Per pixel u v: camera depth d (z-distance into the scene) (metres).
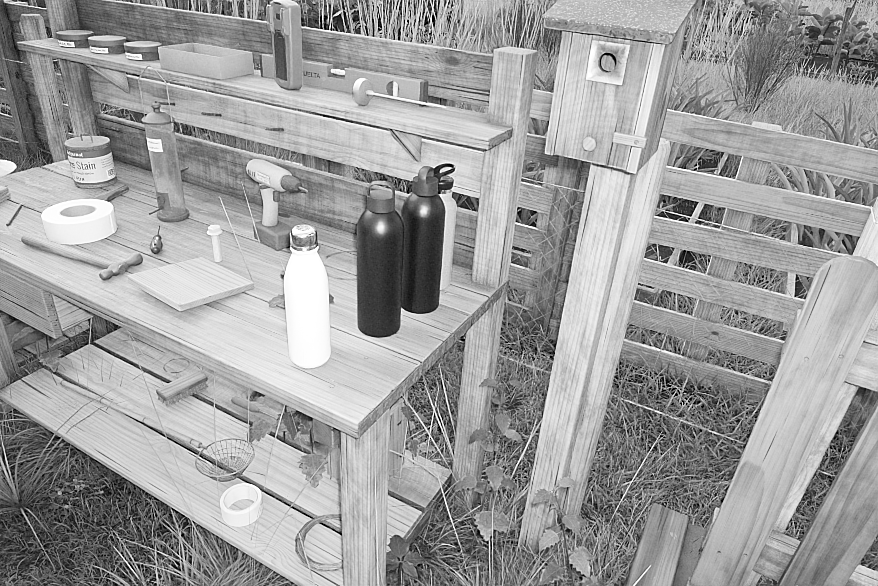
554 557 1.646
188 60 1.422
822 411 0.955
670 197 3.836
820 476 2.059
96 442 1.716
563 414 1.392
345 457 1.076
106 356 2.060
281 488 1.622
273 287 1.311
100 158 1.706
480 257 1.361
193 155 1.751
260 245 1.482
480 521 1.479
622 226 1.180
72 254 1.342
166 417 1.825
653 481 1.975
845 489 0.989
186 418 1.828
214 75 1.405
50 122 2.168
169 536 1.659
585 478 1.642
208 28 1.535
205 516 1.526
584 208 1.164
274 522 1.526
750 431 2.137
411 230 1.167
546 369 2.437
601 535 1.659
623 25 0.812
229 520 1.500
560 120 0.952
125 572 1.590
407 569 1.359
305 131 1.513
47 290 1.297
